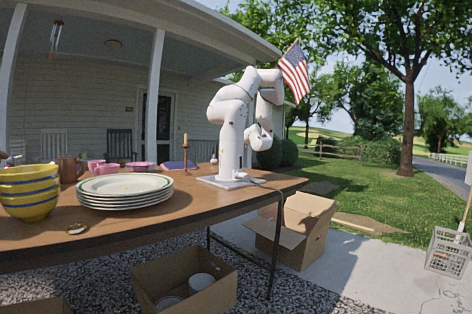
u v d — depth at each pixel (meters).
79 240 0.232
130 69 3.412
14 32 0.766
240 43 2.547
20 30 0.815
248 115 3.174
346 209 2.409
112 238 0.274
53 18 1.274
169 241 1.525
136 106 3.647
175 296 0.857
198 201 0.488
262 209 1.535
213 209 0.438
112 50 2.530
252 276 1.138
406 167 5.296
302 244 1.153
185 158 0.832
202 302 0.691
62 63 2.383
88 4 1.196
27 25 1.165
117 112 3.383
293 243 1.078
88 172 0.757
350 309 0.764
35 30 1.326
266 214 1.562
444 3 2.020
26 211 0.213
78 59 2.559
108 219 0.323
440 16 2.444
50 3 0.914
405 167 5.329
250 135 0.997
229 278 0.809
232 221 2.051
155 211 0.396
